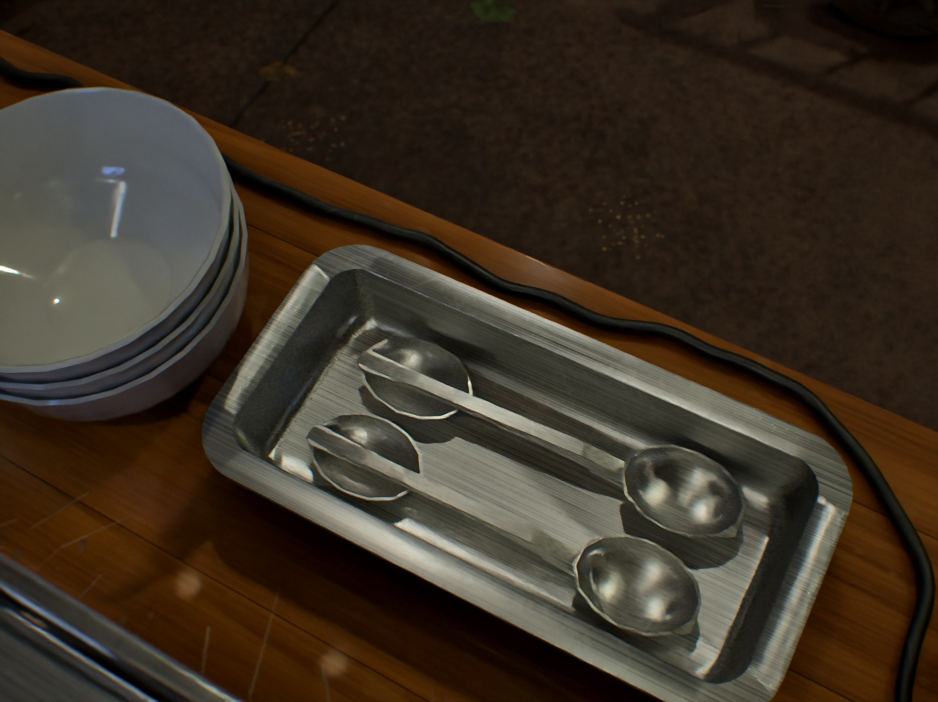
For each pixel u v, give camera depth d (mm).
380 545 437
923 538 468
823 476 442
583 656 412
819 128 1544
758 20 1650
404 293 500
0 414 519
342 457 483
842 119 1550
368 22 1687
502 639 456
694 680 406
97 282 512
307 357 506
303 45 1670
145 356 439
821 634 451
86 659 218
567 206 1499
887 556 465
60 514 493
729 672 436
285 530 484
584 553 455
